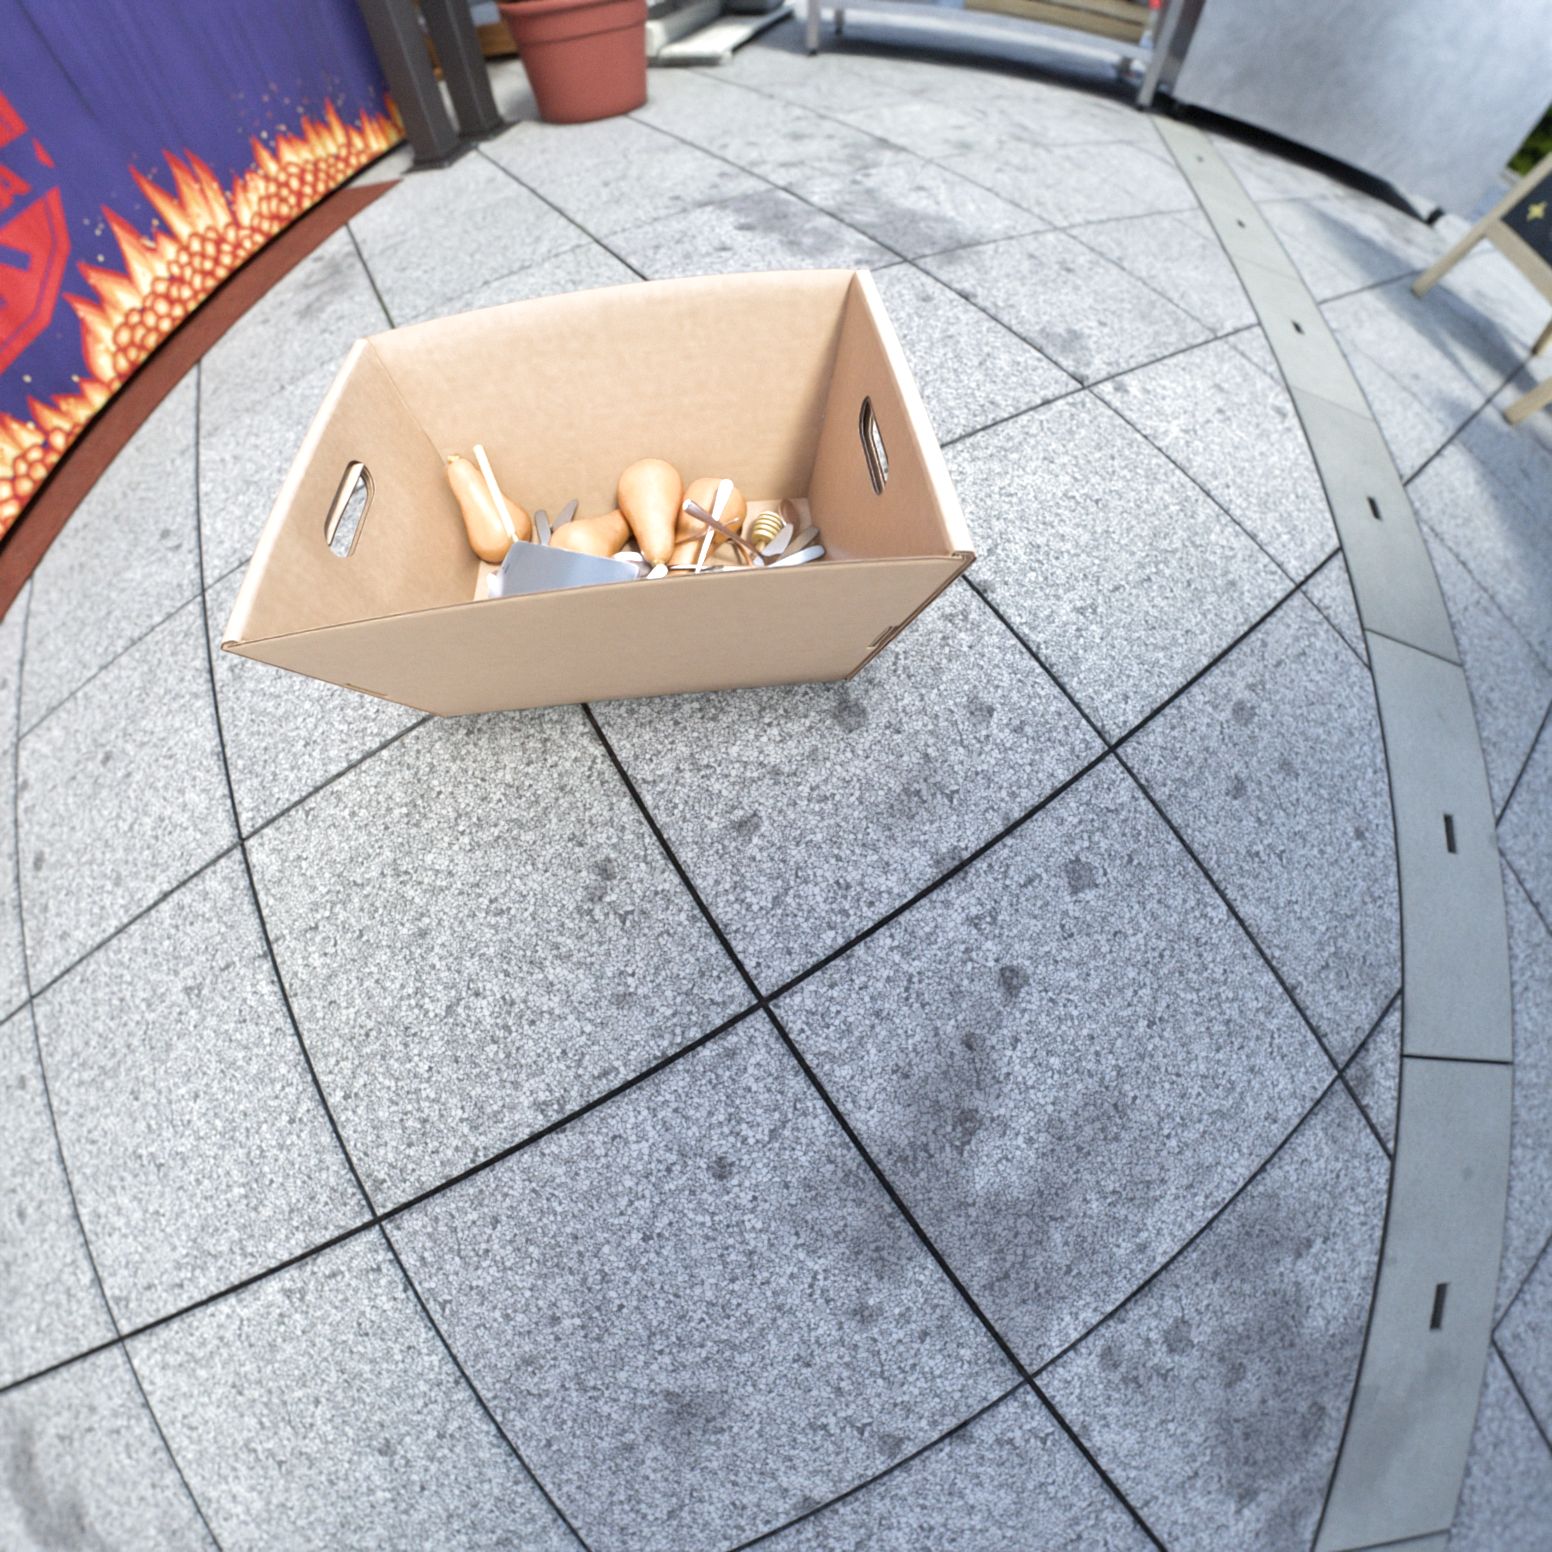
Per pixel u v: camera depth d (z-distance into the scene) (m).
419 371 0.489
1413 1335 0.325
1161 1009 0.467
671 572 0.596
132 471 0.771
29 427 0.699
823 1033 0.471
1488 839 0.506
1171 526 0.659
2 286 0.560
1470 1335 0.313
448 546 0.579
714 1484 0.328
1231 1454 0.309
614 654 0.446
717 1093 0.454
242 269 1.034
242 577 0.658
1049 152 1.140
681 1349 0.375
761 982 0.487
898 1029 0.471
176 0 0.564
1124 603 0.617
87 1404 0.296
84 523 0.733
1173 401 0.752
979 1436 0.340
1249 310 0.877
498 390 0.520
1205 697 0.575
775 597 0.373
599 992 0.483
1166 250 0.949
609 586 0.335
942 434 0.709
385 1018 0.471
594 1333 0.379
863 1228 0.412
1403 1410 0.296
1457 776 0.536
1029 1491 0.316
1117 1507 0.302
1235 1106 0.431
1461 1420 0.279
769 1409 0.355
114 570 0.682
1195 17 1.078
